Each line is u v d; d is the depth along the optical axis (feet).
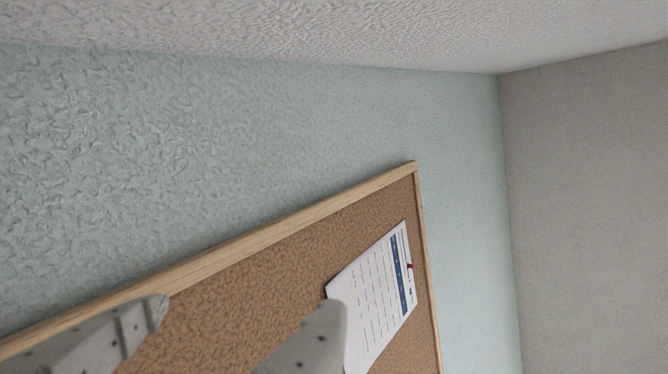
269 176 1.087
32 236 0.626
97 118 0.714
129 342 0.319
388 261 1.602
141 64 0.787
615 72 3.235
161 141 0.818
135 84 0.775
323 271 1.226
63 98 0.669
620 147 3.346
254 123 1.045
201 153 0.901
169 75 0.838
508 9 0.981
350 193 1.347
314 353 0.251
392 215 1.654
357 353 1.373
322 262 1.223
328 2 0.681
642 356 3.657
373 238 1.507
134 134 0.771
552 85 3.545
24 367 0.243
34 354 0.257
